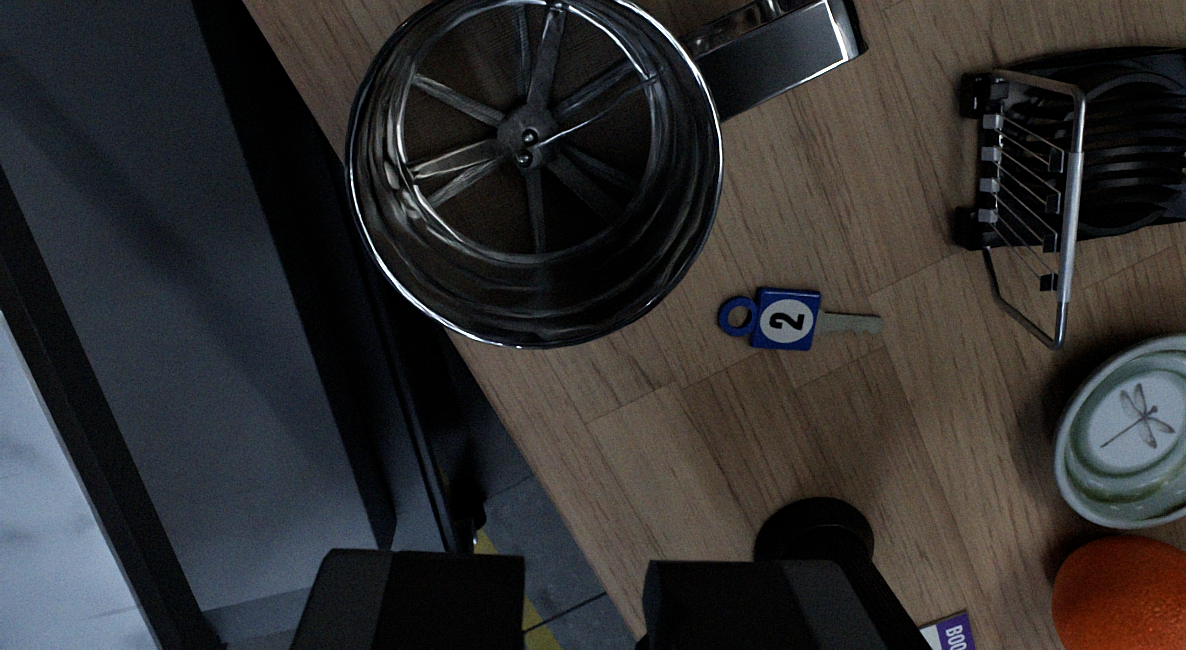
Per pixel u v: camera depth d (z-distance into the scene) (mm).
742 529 386
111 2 783
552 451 362
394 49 217
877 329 355
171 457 944
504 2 294
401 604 55
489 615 55
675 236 264
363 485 1003
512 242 329
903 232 344
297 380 928
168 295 881
